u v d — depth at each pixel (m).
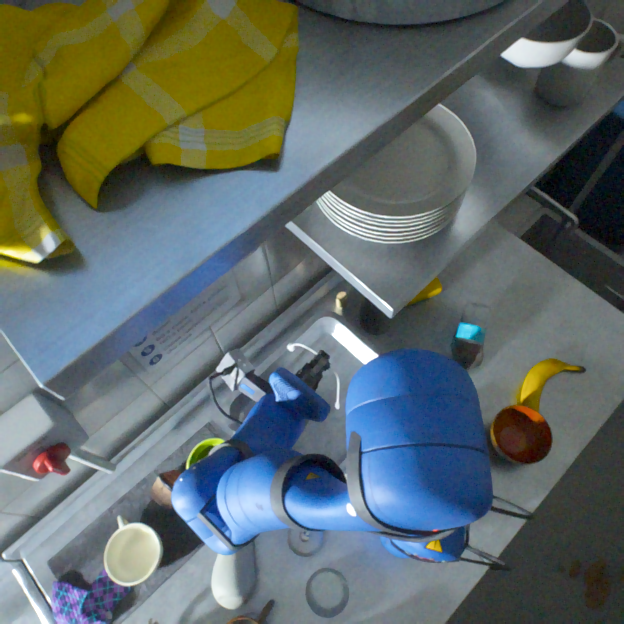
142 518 0.973
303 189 0.296
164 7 0.306
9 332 0.256
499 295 1.168
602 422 1.033
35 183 0.281
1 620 0.908
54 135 0.305
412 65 0.335
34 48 0.318
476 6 0.347
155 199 0.291
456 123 0.669
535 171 0.723
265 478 0.433
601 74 0.806
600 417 1.038
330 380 1.088
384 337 1.130
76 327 0.256
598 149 1.831
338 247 0.675
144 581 0.925
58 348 0.252
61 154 0.289
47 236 0.264
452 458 0.295
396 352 0.332
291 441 0.663
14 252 0.265
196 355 0.970
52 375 0.246
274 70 0.333
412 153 0.665
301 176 0.296
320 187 0.309
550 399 1.057
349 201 0.617
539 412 1.022
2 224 0.274
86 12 0.312
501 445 1.006
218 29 0.326
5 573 0.933
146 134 0.288
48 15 0.320
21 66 0.319
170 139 0.292
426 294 1.139
